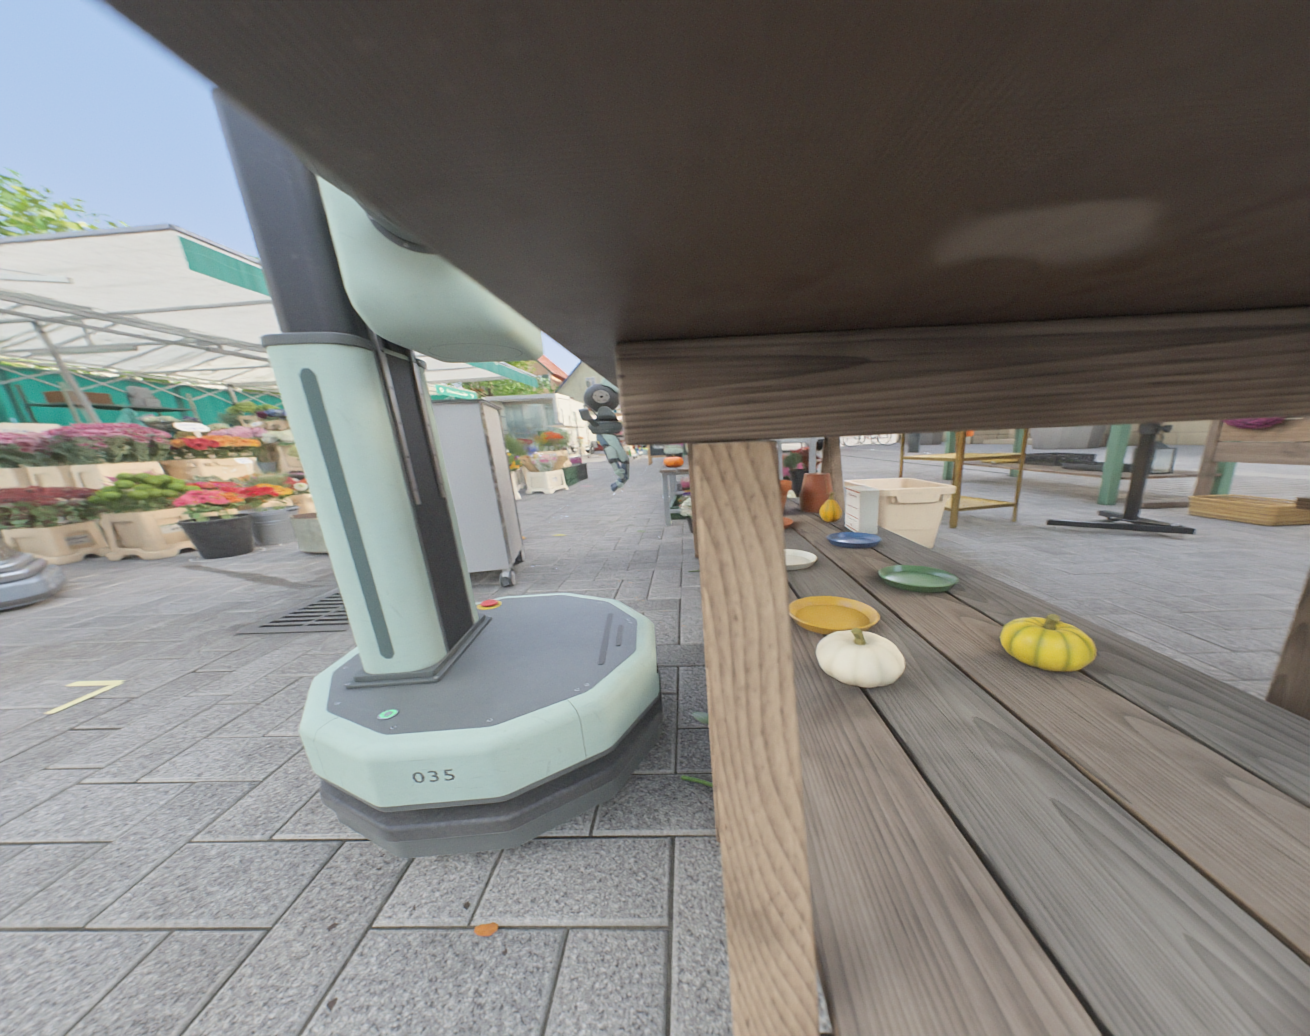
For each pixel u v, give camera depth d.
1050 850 0.317
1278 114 0.076
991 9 0.055
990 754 0.412
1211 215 0.114
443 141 0.074
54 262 2.906
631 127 0.072
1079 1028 0.224
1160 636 1.047
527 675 0.630
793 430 0.236
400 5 0.051
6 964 0.462
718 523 0.236
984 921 0.274
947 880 0.299
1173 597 1.268
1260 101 0.073
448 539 0.715
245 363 7.241
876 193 0.096
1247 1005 0.229
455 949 0.457
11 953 0.472
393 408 0.586
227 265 2.841
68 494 2.305
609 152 0.078
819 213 0.104
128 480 2.366
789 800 0.232
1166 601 1.243
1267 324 0.216
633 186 0.089
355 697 0.593
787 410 0.233
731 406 0.233
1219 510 2.178
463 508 1.531
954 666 0.567
